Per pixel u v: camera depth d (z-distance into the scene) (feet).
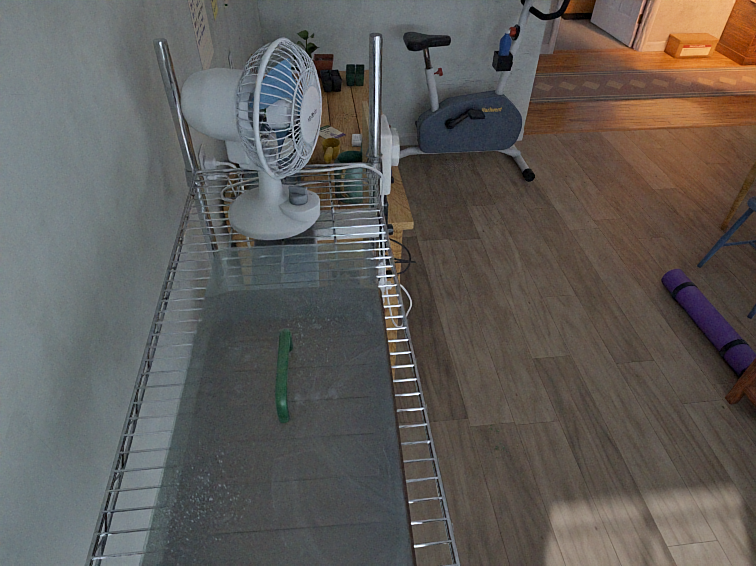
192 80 2.474
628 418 6.882
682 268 9.174
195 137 4.205
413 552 1.474
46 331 1.807
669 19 16.997
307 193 2.931
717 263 9.288
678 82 15.545
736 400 7.004
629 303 8.502
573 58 16.987
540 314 8.293
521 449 6.530
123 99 2.683
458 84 11.616
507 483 6.197
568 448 6.548
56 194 1.940
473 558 5.569
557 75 15.839
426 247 9.532
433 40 9.772
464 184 11.158
